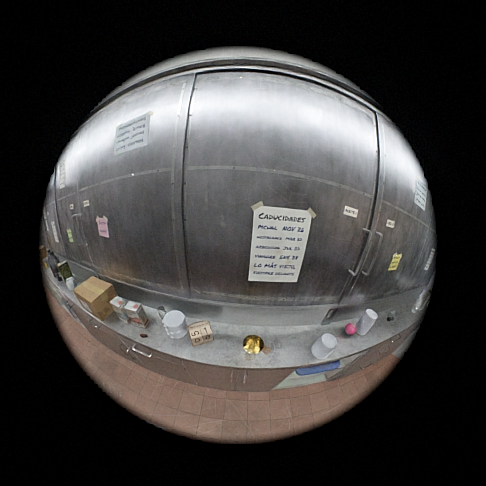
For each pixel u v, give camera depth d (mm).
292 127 311
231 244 470
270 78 235
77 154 314
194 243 477
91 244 514
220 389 720
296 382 755
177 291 558
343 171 343
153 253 494
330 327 596
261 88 259
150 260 509
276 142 336
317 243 447
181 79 233
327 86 212
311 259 472
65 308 840
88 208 434
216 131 333
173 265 507
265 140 337
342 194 374
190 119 315
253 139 338
